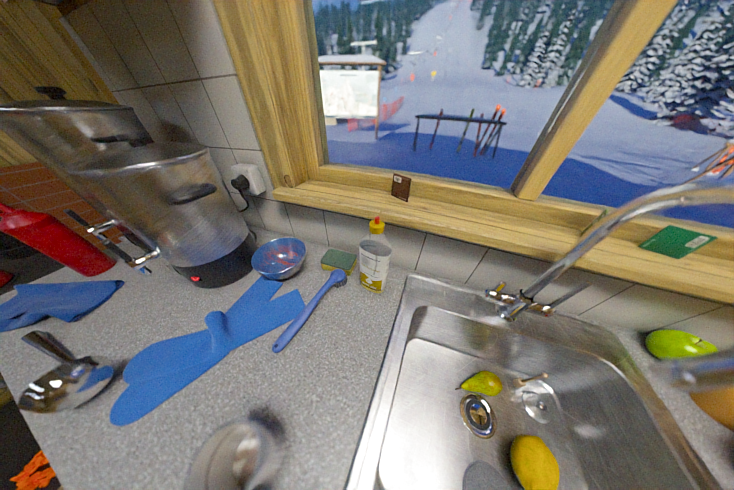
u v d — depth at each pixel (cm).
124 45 36.7
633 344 34.4
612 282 31.9
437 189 41.7
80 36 39.3
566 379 38.5
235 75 33.1
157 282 45.5
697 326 30.6
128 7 31.0
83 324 35.7
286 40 32.5
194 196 29.0
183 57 34.0
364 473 21.7
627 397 28.7
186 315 38.5
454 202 42.2
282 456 22.0
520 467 29.0
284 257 52.9
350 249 55.7
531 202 35.6
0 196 82.3
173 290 43.7
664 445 23.2
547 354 37.2
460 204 41.9
